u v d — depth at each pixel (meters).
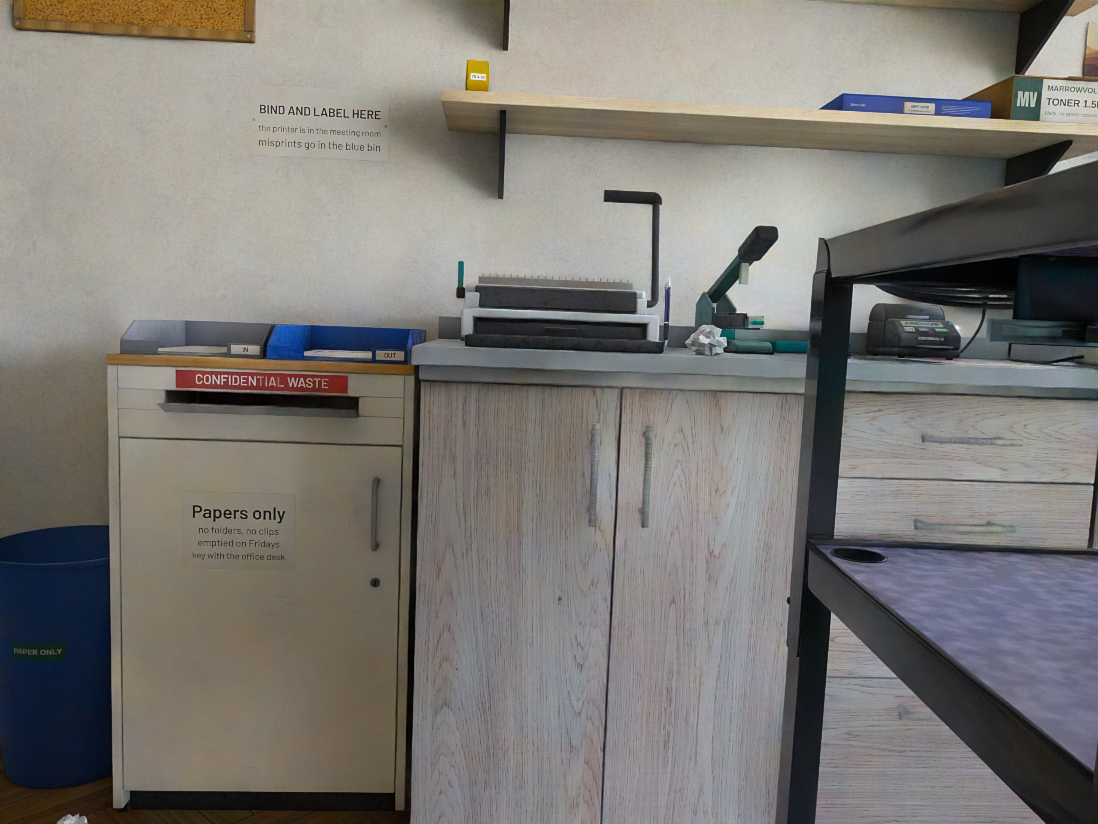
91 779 1.719
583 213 1.950
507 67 1.908
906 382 1.397
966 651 0.758
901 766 1.522
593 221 1.953
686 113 1.682
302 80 1.889
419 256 1.941
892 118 1.704
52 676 1.655
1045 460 1.477
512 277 1.957
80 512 1.962
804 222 1.978
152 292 1.919
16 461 1.943
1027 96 1.720
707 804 1.510
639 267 1.969
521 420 1.423
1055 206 0.587
